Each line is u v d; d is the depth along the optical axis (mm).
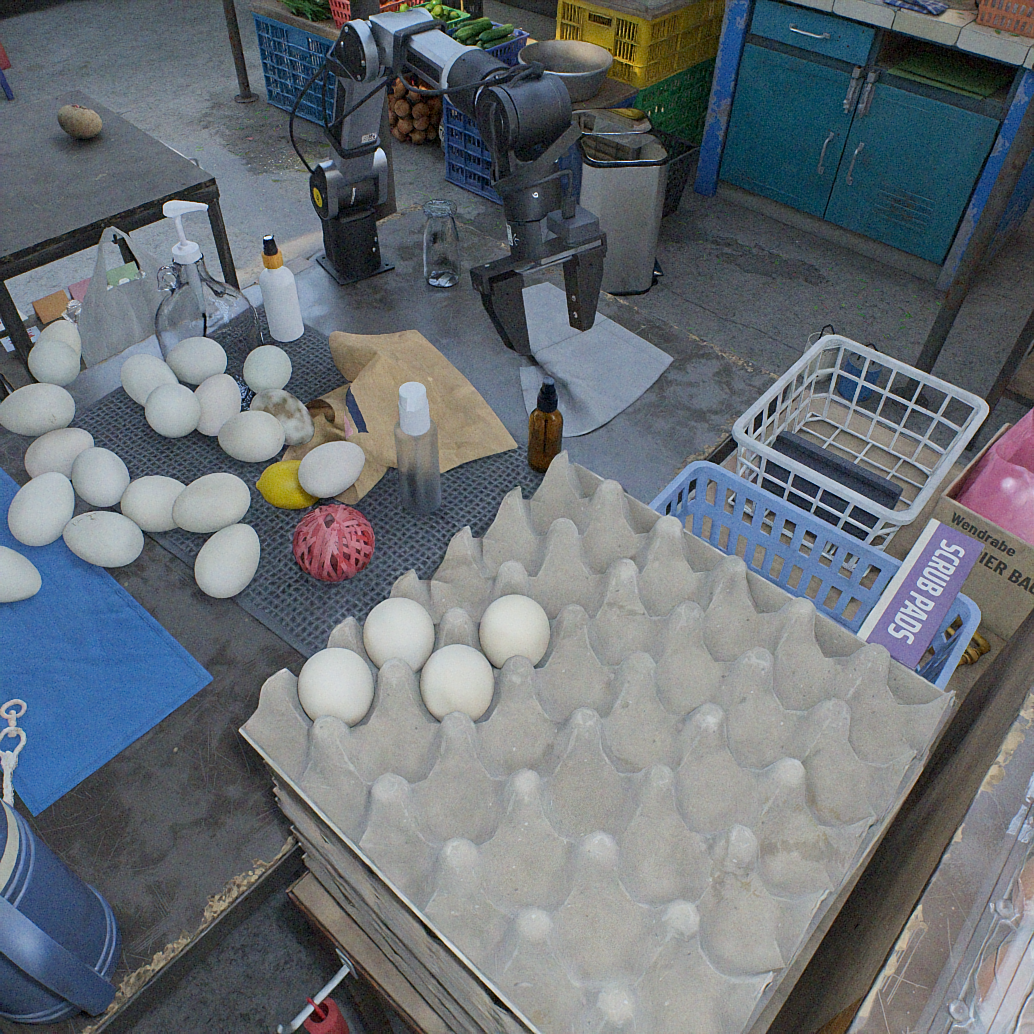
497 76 755
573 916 425
